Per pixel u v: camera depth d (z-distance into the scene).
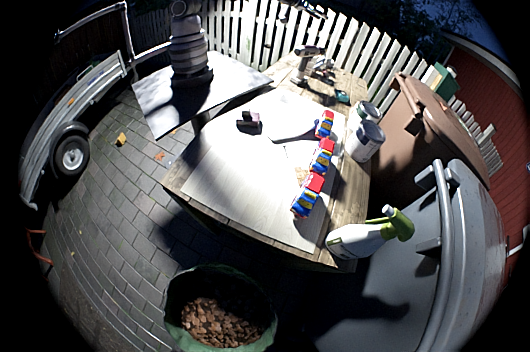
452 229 0.176
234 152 0.481
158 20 1.368
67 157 0.691
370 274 0.439
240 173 0.449
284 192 0.441
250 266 0.957
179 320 0.484
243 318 0.534
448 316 0.079
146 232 0.913
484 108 1.162
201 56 0.507
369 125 0.491
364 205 0.460
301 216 0.384
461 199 0.192
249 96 0.637
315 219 0.414
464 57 1.451
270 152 0.501
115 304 0.514
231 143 0.496
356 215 0.439
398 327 0.185
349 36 1.108
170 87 0.566
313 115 0.578
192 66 0.513
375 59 1.171
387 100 1.441
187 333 0.449
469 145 0.340
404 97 0.622
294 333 0.653
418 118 0.422
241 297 0.603
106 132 1.258
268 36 1.394
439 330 0.075
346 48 1.221
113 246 0.768
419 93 0.465
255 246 1.033
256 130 0.539
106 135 1.239
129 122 1.383
